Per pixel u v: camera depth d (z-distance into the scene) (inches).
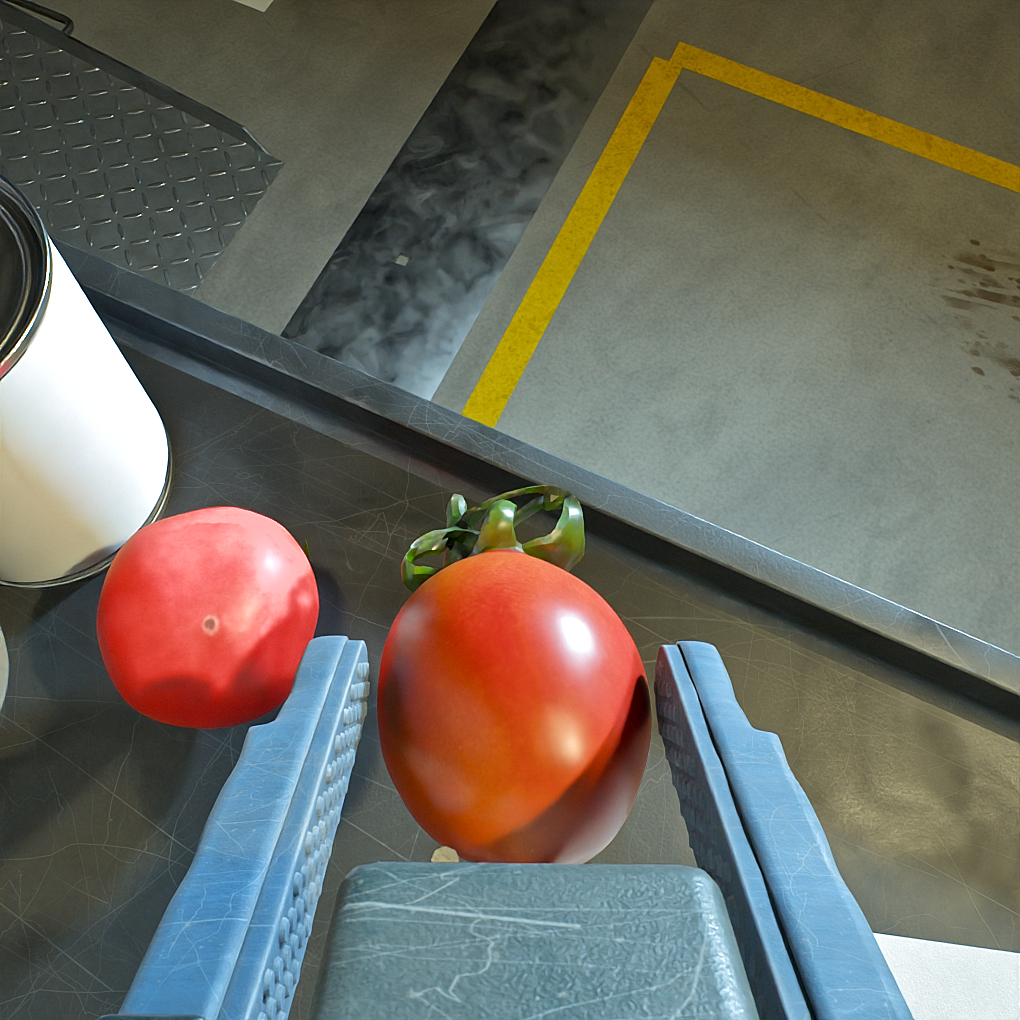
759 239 57.12
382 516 13.24
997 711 12.40
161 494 12.93
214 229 55.39
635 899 3.06
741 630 12.84
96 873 11.42
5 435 9.60
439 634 7.41
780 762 6.09
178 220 55.20
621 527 12.62
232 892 4.85
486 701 7.01
